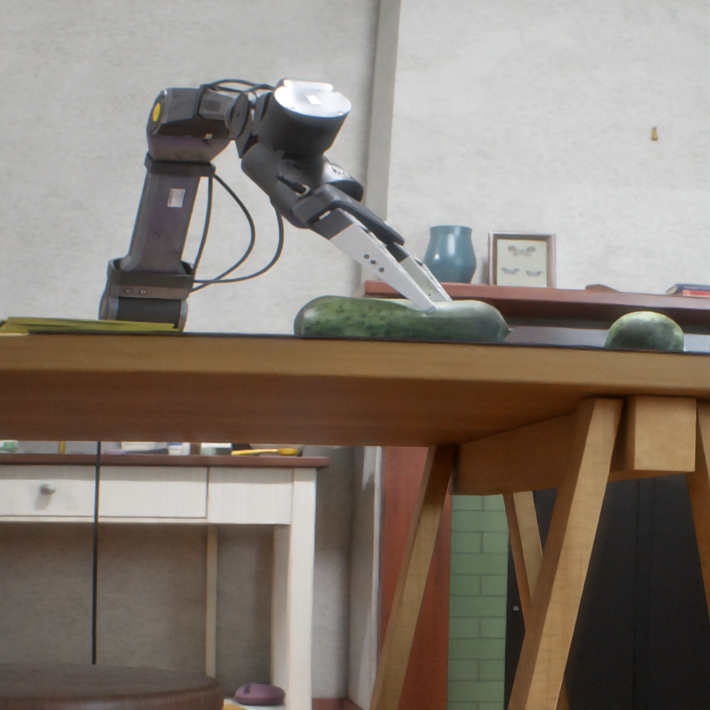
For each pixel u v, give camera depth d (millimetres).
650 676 3092
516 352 1048
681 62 3040
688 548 3096
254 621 3223
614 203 3023
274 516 2816
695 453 1151
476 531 2985
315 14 3177
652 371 1070
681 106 3044
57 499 2724
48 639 3128
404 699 2932
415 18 2911
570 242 3006
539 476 1366
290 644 2829
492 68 2952
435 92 2930
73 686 1063
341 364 1022
